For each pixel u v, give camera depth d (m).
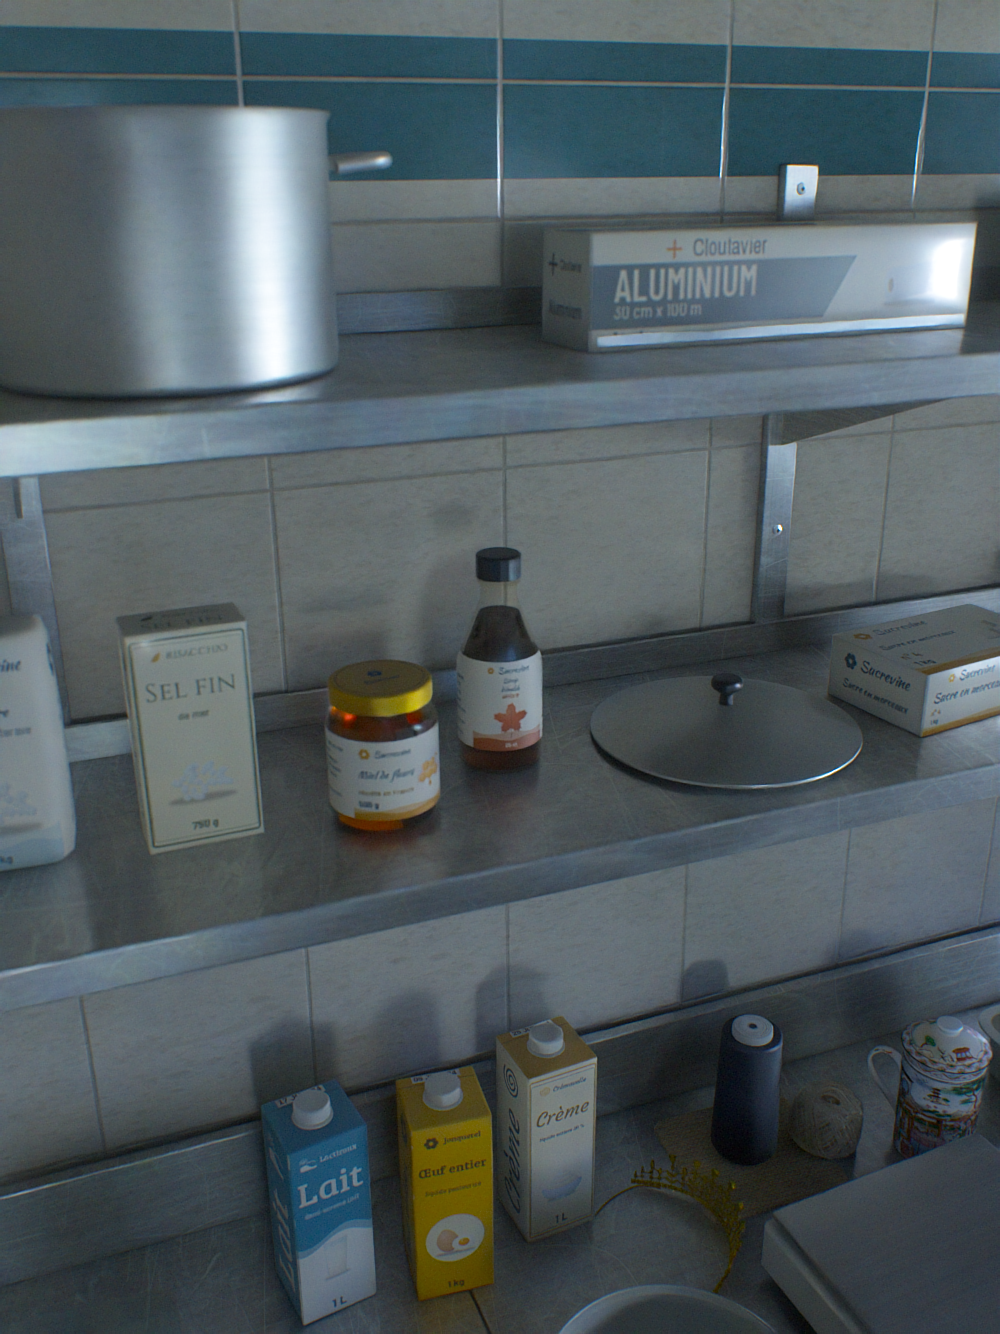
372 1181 1.269
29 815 0.847
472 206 1.000
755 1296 1.136
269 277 0.716
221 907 0.815
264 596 1.046
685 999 1.375
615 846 0.888
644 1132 1.331
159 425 0.678
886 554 1.269
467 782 0.978
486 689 0.961
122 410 0.678
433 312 0.999
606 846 0.886
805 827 0.947
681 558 1.182
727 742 0.992
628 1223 1.216
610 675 1.176
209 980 1.150
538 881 0.873
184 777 0.868
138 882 0.844
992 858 1.479
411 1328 1.107
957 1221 1.113
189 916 0.805
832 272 0.925
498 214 1.010
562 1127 1.160
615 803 0.944
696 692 1.077
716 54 1.031
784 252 0.903
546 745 1.039
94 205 0.668
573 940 1.290
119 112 0.651
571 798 0.952
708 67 1.032
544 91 0.990
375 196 0.970
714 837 0.918
